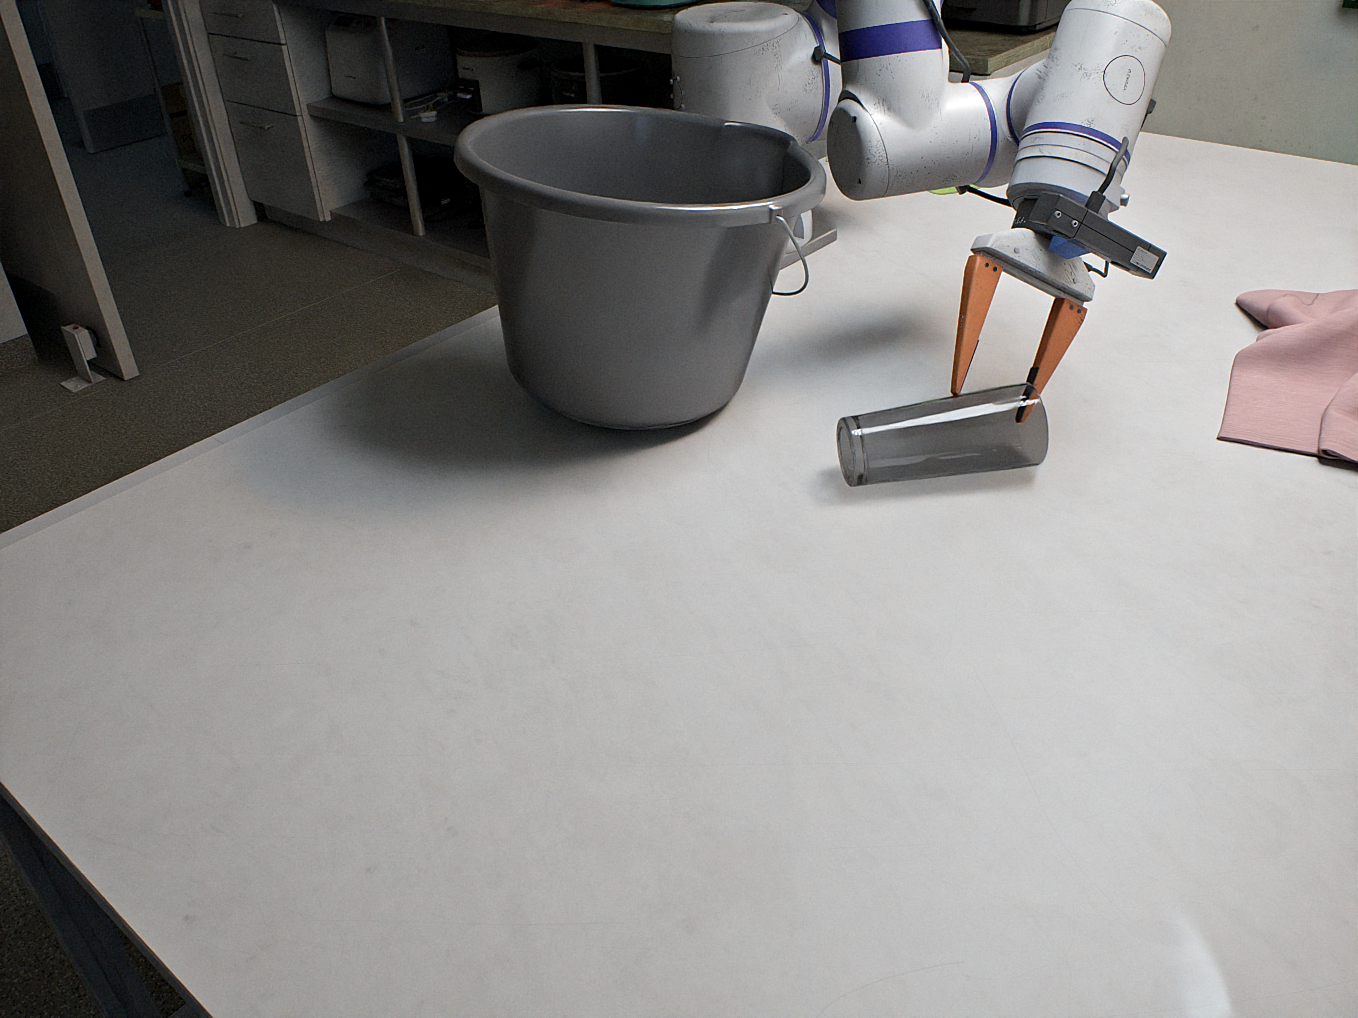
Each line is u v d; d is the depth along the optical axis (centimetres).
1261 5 230.8
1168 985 59.7
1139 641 82.8
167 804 73.9
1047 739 75.1
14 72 272.5
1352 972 59.6
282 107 379.0
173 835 71.6
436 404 119.1
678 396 106.1
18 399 313.1
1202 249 145.3
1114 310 130.8
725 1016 59.6
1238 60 238.5
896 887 65.9
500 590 91.6
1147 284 136.7
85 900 112.9
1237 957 60.8
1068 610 86.1
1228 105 243.9
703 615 87.8
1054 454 105.0
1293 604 85.4
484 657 84.8
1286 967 60.1
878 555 93.2
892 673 81.2
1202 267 140.3
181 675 84.6
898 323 130.4
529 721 78.9
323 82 378.3
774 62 133.2
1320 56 228.0
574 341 101.9
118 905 67.2
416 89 371.4
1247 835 67.6
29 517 260.9
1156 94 252.8
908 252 148.7
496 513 101.1
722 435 110.8
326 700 81.6
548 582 92.2
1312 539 92.1
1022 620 85.4
